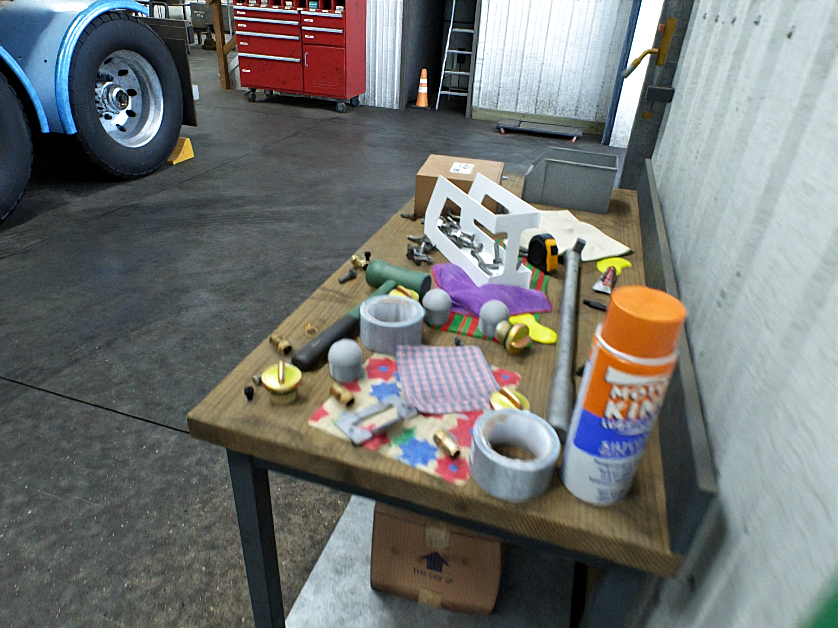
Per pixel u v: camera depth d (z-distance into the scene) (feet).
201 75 27.572
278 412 2.437
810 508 1.486
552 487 2.160
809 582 1.315
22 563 4.762
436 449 2.294
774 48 2.608
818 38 1.989
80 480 5.569
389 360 2.815
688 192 3.767
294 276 9.643
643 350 1.753
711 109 3.869
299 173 14.713
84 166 12.699
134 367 7.192
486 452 2.057
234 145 16.722
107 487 5.515
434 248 4.012
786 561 1.568
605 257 4.076
